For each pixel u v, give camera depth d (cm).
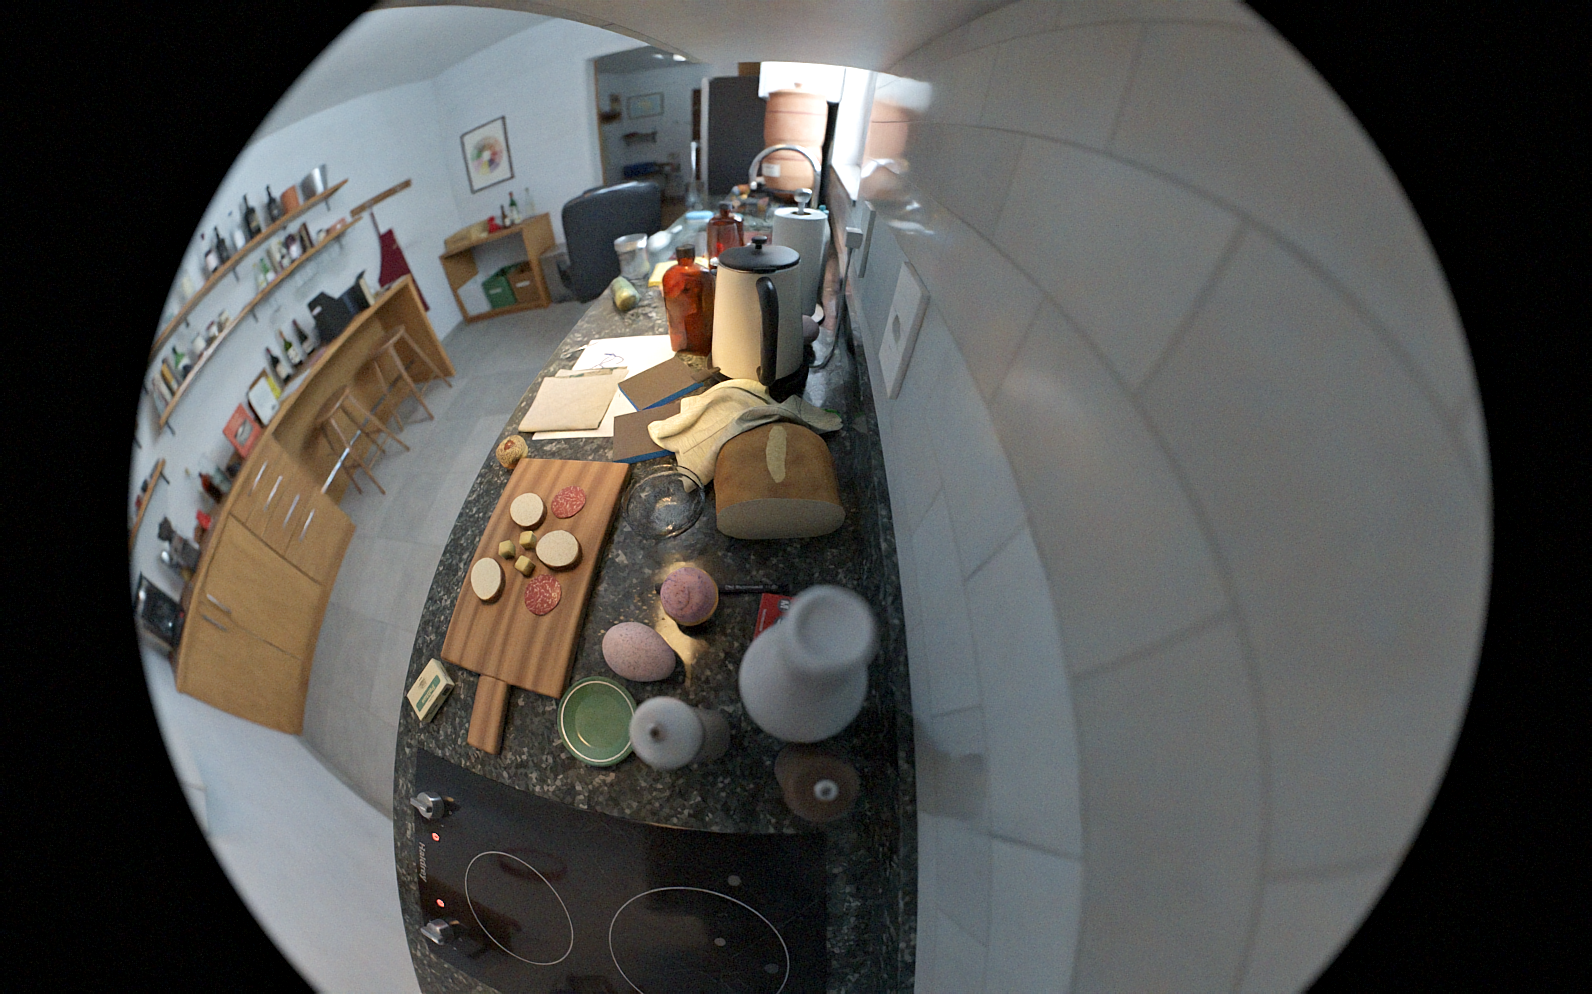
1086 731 10.5
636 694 35.5
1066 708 11.9
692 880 25.5
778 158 98.4
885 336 38.6
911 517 32.5
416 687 28.3
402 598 112.1
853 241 51.0
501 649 33.6
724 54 26.7
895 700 28.9
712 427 49.3
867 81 79.7
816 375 65.2
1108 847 7.3
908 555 32.8
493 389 187.5
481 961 11.8
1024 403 16.2
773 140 93.1
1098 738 9.8
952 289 23.3
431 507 138.8
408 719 27.0
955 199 20.6
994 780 15.5
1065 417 13.3
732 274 44.5
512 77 82.3
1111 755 8.9
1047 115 8.9
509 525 41.9
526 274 214.1
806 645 12.9
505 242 208.9
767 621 39.8
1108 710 9.7
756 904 24.8
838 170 93.0
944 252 23.9
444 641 33.8
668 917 22.7
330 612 94.7
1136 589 9.4
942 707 23.1
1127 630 9.6
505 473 48.2
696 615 37.1
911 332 30.7
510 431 52.8
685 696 36.2
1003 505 18.3
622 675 33.1
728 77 96.0
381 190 76.3
